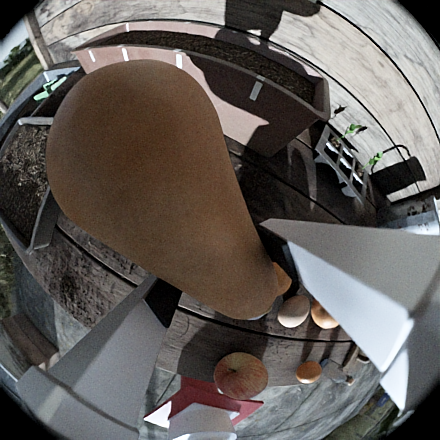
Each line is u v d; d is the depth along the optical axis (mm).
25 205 129
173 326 185
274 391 845
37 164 145
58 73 259
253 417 711
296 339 213
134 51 128
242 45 187
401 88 94
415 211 182
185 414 146
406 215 208
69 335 666
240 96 167
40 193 141
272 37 172
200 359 178
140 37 160
